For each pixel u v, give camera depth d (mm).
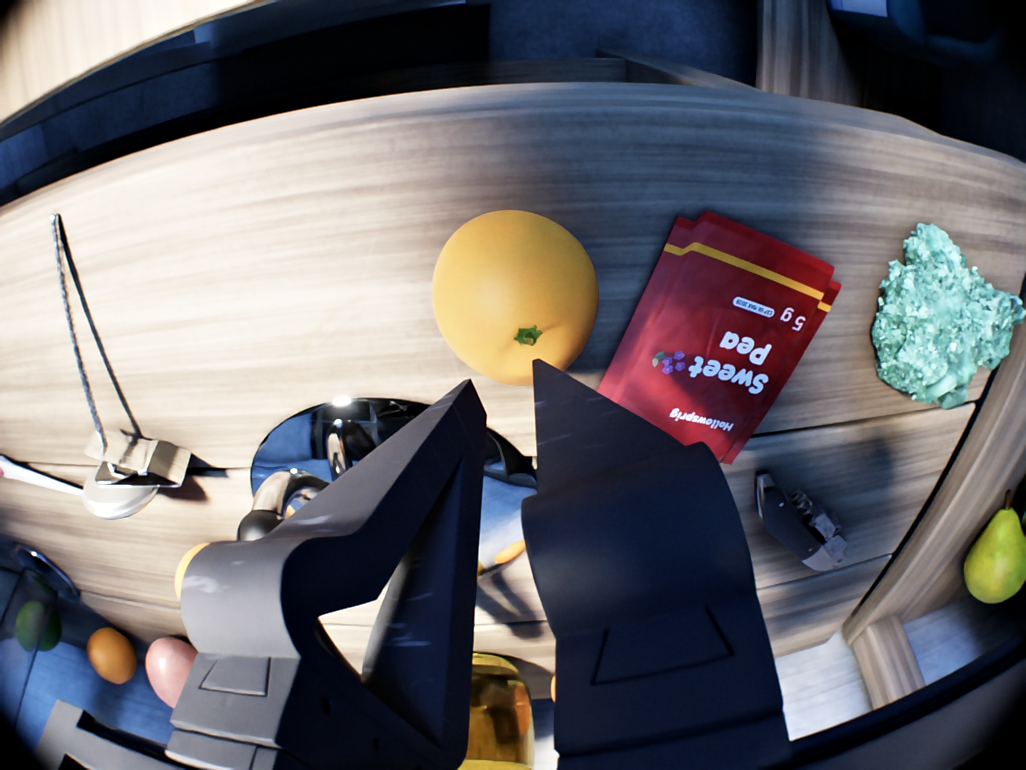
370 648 91
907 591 352
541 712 409
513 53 855
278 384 212
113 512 198
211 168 160
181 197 165
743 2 786
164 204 165
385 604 96
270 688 52
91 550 287
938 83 483
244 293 188
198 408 218
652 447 68
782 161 167
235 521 262
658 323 198
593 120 160
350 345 204
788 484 263
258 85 849
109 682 393
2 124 210
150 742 50
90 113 814
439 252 184
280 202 170
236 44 687
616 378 214
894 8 336
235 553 62
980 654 349
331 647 162
